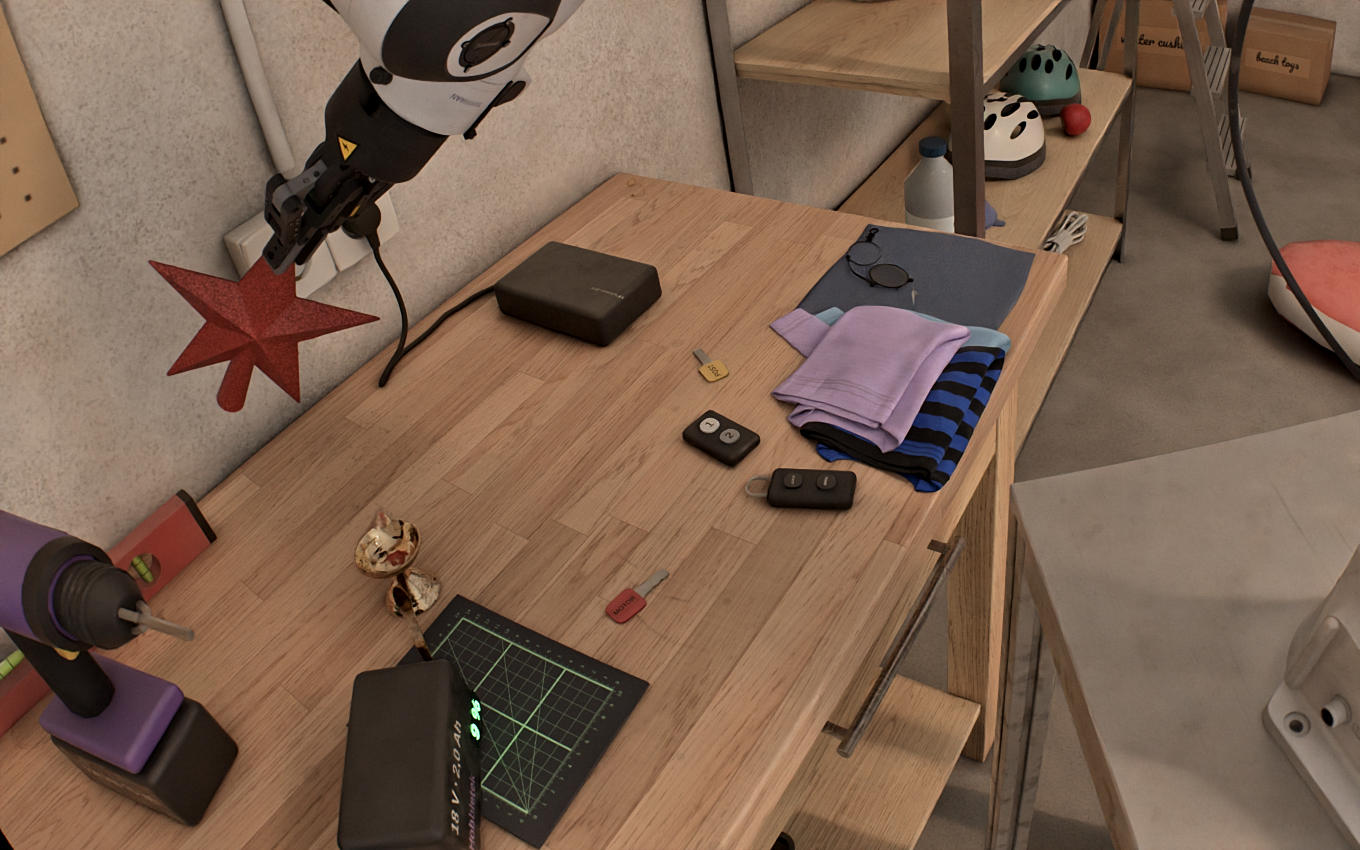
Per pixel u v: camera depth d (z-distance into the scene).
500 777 0.512
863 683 0.758
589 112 1.172
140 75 0.645
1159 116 3.312
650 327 0.917
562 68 1.112
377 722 0.481
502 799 0.498
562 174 1.149
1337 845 0.398
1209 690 0.497
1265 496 0.617
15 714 0.523
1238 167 0.412
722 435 0.752
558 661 0.587
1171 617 0.546
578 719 0.547
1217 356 2.152
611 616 0.620
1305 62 3.235
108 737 0.442
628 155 1.258
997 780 0.881
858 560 0.647
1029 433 2.013
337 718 0.552
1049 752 1.375
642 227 1.092
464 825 0.455
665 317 0.929
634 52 1.227
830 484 0.692
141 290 0.679
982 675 1.242
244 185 0.760
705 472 0.738
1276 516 0.600
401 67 0.397
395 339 0.956
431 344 0.929
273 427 0.827
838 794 1.184
